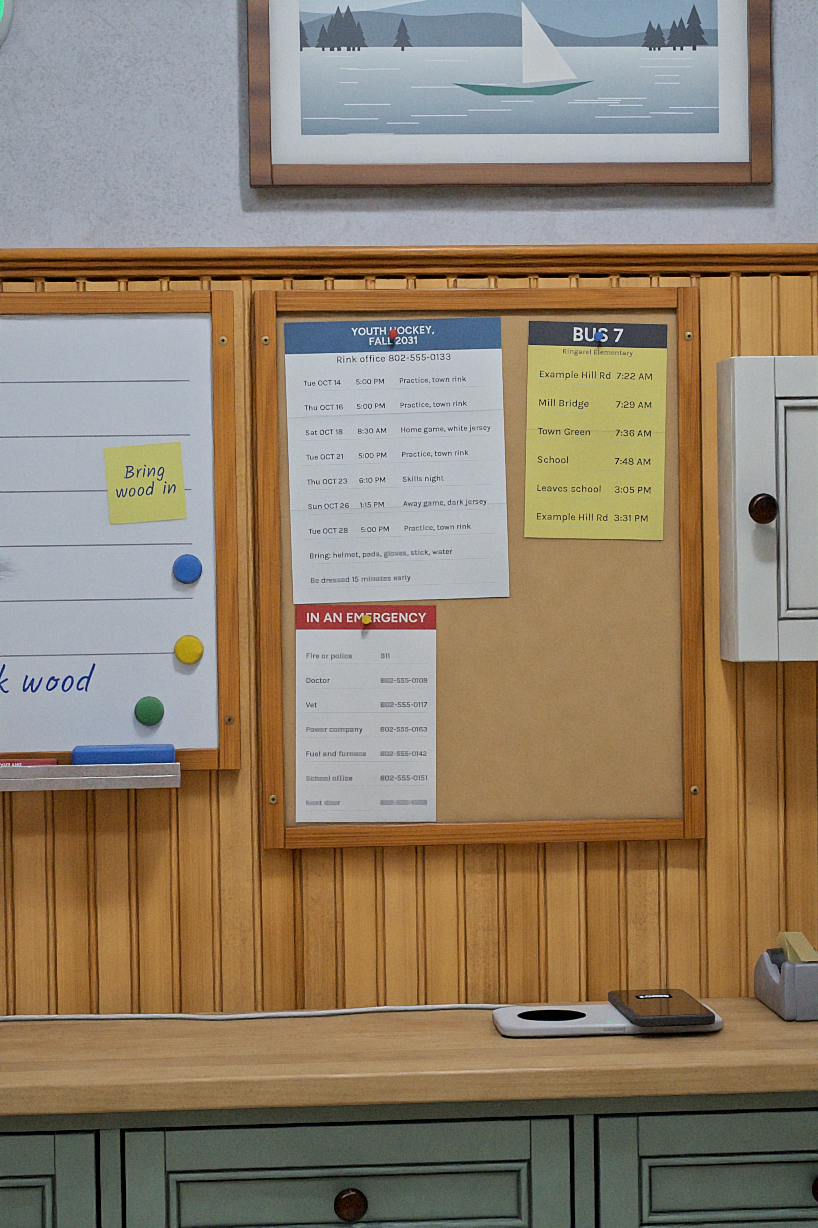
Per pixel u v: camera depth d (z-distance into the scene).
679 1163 2.373
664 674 2.695
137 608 2.654
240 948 2.681
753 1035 2.486
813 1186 2.362
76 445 2.646
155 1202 2.339
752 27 2.682
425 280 2.681
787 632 2.619
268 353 2.652
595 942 2.707
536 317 2.677
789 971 2.552
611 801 2.693
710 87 2.692
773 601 2.618
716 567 2.708
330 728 2.670
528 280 2.689
